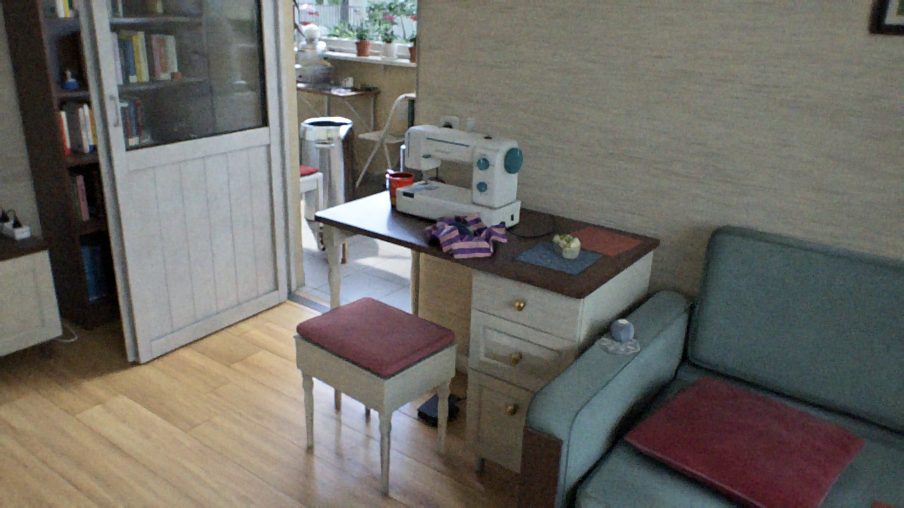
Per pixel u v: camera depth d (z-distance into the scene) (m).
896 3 1.732
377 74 5.375
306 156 4.571
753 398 1.720
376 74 5.381
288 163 3.350
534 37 2.338
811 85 1.897
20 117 3.010
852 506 1.543
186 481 2.231
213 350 3.025
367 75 5.437
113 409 2.589
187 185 2.889
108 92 2.508
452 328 2.901
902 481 1.632
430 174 2.754
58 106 3.093
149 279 2.839
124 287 2.787
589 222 2.400
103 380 2.772
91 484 2.203
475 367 2.150
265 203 3.263
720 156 2.086
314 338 2.205
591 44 2.229
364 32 5.251
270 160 3.218
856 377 1.833
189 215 2.930
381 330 2.235
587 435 1.617
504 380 2.096
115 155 2.583
